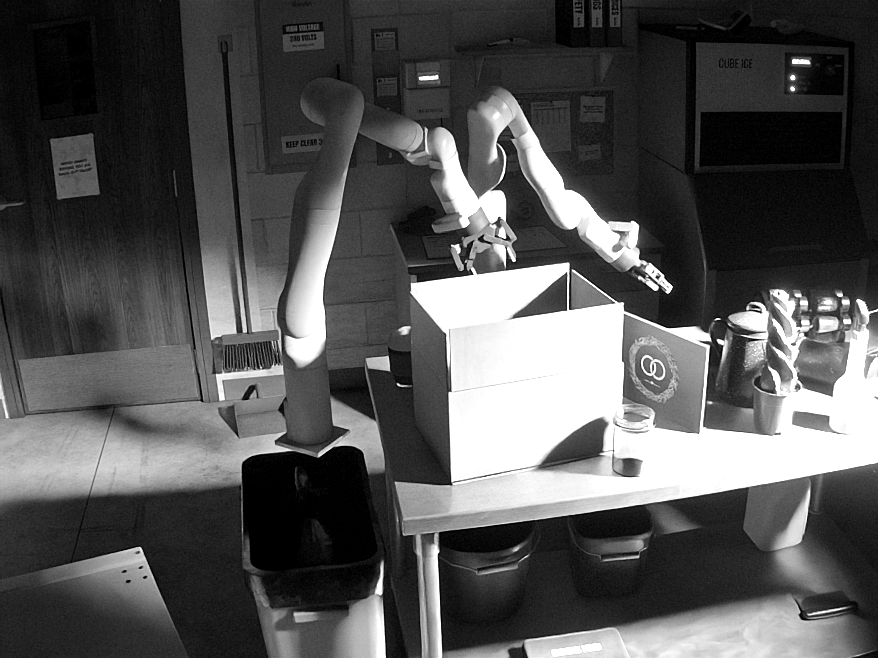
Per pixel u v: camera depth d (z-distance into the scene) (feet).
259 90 12.327
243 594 9.892
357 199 13.453
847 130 12.130
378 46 12.673
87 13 11.888
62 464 12.476
